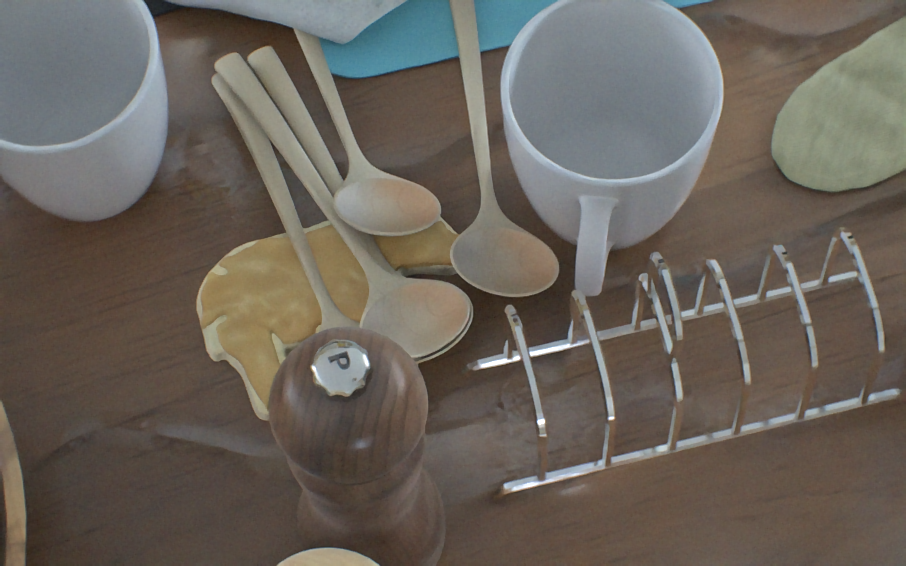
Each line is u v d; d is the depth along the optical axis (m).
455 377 0.873
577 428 0.862
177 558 0.844
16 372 0.878
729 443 0.858
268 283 0.882
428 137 0.918
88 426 0.868
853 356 0.872
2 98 0.890
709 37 0.934
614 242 0.866
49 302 0.890
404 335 0.863
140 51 0.880
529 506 0.849
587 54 0.875
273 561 0.843
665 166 0.897
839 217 0.897
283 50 0.937
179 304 0.889
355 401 0.700
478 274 0.880
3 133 0.893
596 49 0.873
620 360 0.874
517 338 0.803
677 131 0.885
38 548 0.847
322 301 0.875
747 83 0.925
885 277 0.886
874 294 0.807
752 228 0.896
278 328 0.874
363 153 0.915
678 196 0.840
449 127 0.919
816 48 0.931
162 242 0.900
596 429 0.862
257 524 0.849
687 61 0.852
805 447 0.856
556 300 0.885
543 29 0.845
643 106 0.895
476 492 0.852
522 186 0.859
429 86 0.928
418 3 0.942
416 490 0.777
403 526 0.790
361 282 0.882
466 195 0.906
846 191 0.902
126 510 0.853
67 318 0.887
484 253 0.889
